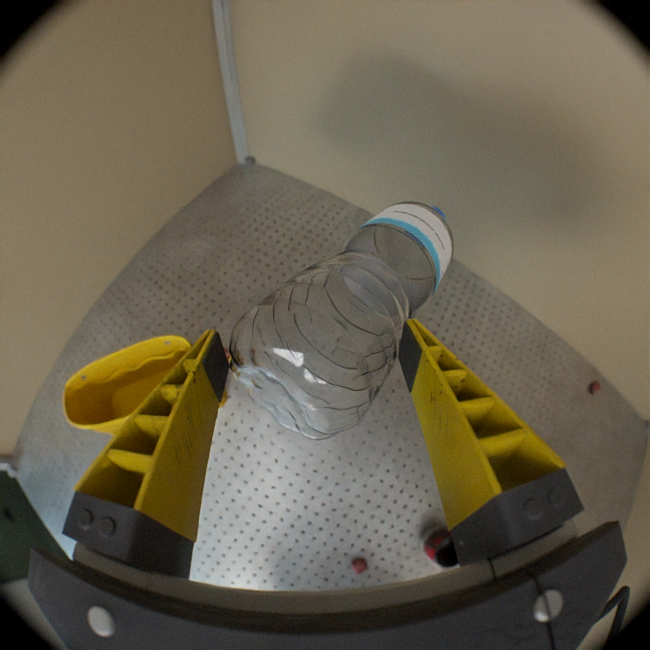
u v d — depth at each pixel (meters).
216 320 0.601
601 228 0.354
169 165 0.581
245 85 0.544
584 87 0.188
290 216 0.725
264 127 0.658
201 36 0.363
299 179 0.783
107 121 0.348
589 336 0.562
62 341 0.525
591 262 0.423
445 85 0.347
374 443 0.527
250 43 0.417
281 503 0.471
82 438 0.465
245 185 0.766
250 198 0.745
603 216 0.333
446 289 0.672
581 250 0.425
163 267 0.644
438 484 0.070
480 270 0.677
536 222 0.461
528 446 0.053
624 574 0.262
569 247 0.443
